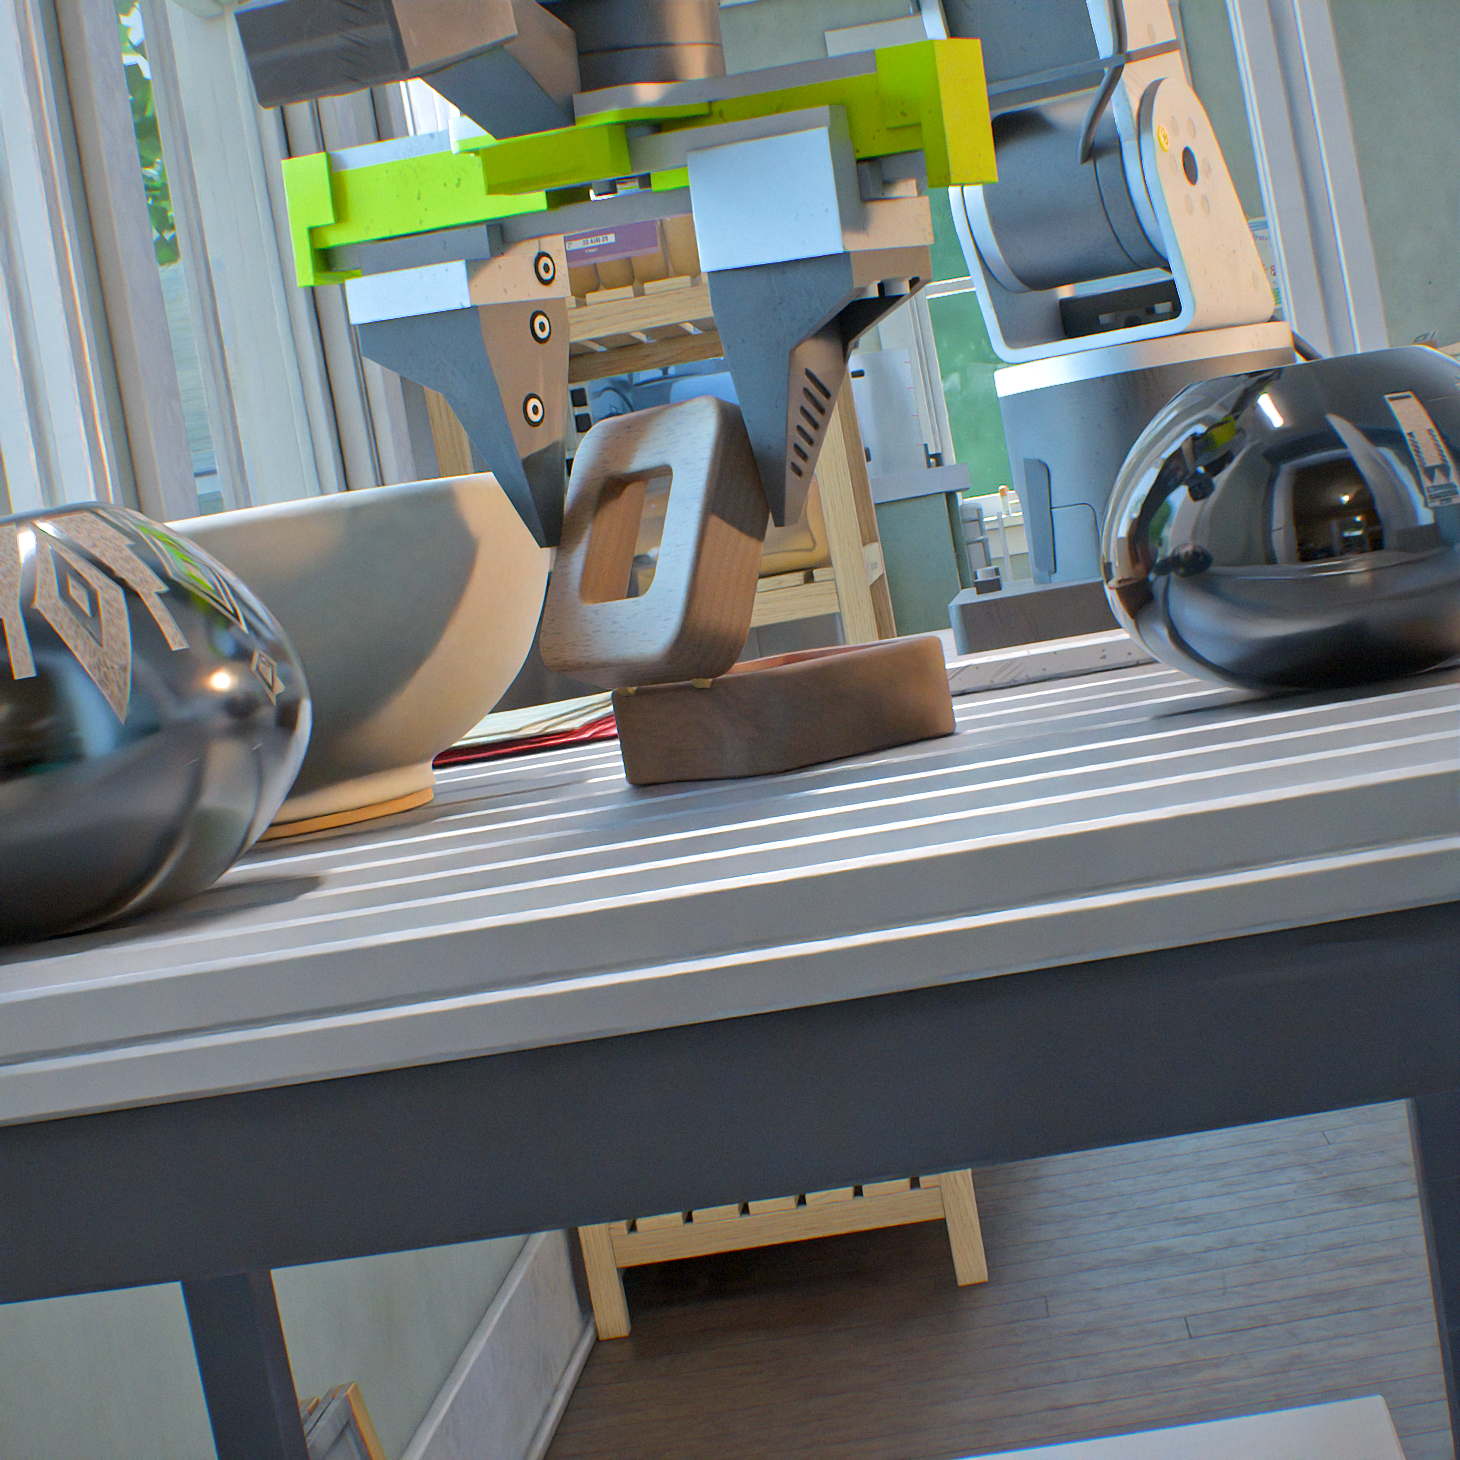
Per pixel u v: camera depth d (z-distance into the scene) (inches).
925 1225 145.46
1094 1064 19.88
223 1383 53.43
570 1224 20.34
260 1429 53.43
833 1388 120.33
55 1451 66.13
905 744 28.52
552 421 29.23
